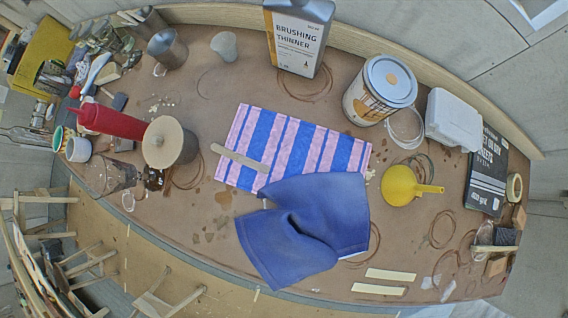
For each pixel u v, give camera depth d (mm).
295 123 339
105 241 1143
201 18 354
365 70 227
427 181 328
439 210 320
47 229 1098
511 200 302
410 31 251
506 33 128
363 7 246
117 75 351
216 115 347
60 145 267
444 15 182
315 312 1092
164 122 267
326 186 315
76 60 377
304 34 229
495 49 169
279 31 241
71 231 1068
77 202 1163
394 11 227
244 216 316
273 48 293
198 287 1115
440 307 1054
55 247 980
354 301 298
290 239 241
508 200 316
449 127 274
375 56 231
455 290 290
